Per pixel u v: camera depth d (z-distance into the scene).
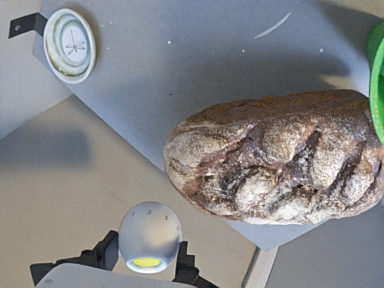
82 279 0.126
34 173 0.420
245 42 0.208
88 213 0.431
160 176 0.558
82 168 0.479
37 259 0.334
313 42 0.181
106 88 0.307
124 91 0.297
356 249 0.744
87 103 0.337
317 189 0.136
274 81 0.214
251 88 0.228
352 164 0.123
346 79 0.182
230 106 0.215
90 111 0.571
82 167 0.480
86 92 0.327
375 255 0.788
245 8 0.192
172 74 0.257
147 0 0.225
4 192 0.366
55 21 0.267
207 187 0.175
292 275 0.552
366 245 0.793
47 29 0.273
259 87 0.224
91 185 0.467
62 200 0.420
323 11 0.163
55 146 0.475
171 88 0.266
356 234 0.798
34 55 0.344
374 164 0.119
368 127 0.119
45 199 0.404
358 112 0.122
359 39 0.159
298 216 0.162
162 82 0.267
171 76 0.259
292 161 0.138
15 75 0.349
